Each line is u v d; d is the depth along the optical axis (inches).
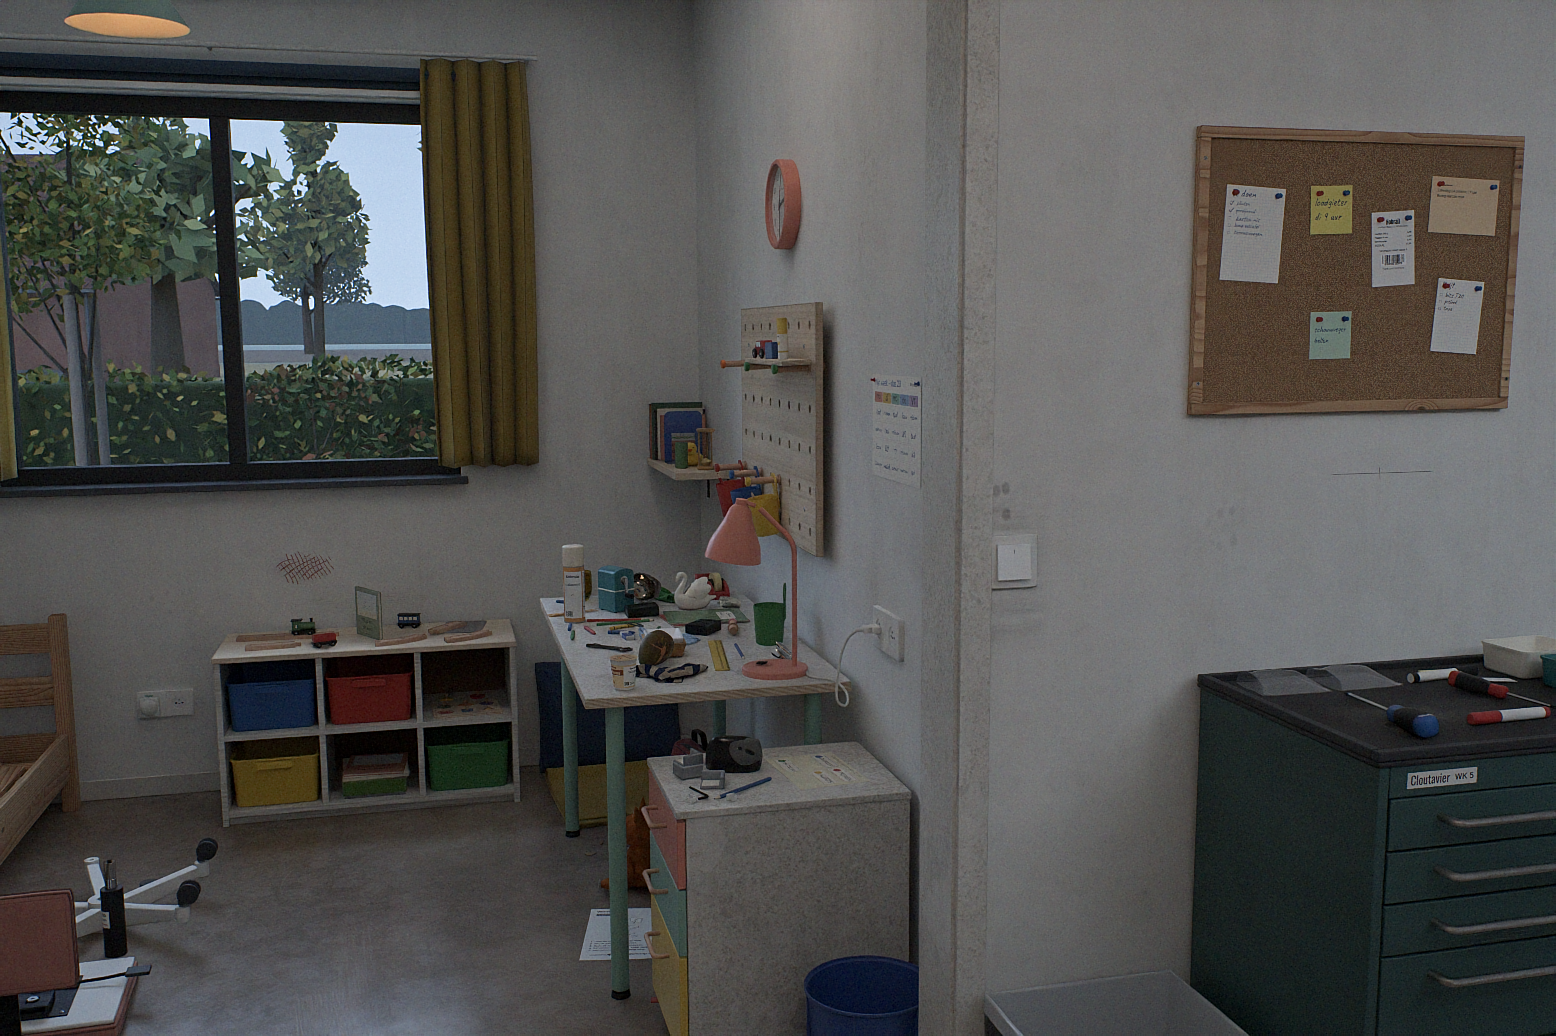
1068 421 86.81
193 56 167.97
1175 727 91.53
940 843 90.61
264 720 166.68
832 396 126.65
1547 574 97.24
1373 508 93.07
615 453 186.74
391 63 173.53
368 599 172.95
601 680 122.27
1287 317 89.14
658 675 121.45
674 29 181.44
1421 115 90.11
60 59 162.42
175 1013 120.15
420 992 123.75
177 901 133.53
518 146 175.35
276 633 176.55
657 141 182.76
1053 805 90.06
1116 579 89.06
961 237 83.54
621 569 151.88
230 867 153.28
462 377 178.05
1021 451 86.30
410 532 181.50
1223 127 86.12
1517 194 91.92
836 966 105.66
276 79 169.85
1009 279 84.63
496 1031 116.72
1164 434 88.56
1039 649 88.36
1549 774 76.51
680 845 103.55
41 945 109.87
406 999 122.46
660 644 126.27
